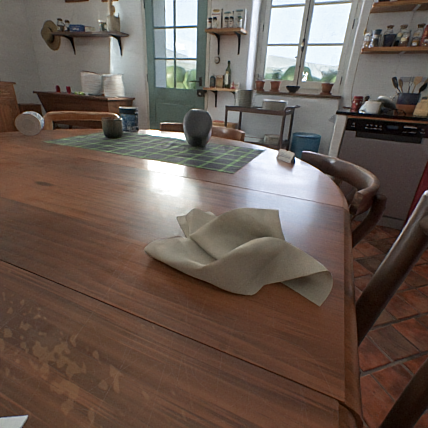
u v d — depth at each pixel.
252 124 3.289
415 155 2.002
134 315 0.289
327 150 3.034
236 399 0.215
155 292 0.321
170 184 0.672
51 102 3.841
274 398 0.218
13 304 0.293
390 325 1.303
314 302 0.318
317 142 2.830
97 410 0.203
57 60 4.221
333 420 0.206
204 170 0.799
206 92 3.389
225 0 2.948
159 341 0.260
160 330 0.272
